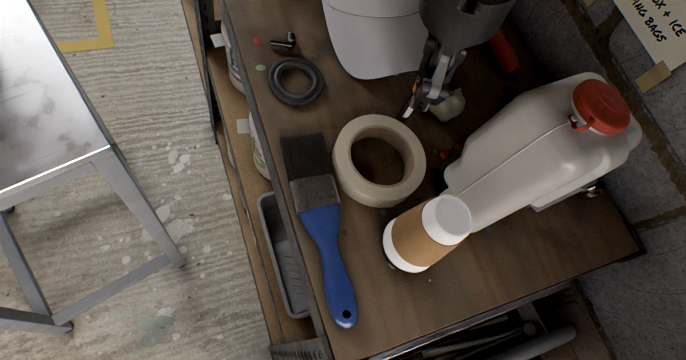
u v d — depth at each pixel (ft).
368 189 1.457
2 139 1.643
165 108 4.695
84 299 3.410
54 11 4.844
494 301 1.493
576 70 1.851
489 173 1.297
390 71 1.671
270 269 2.753
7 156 1.623
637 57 1.596
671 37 1.466
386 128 1.573
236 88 3.204
